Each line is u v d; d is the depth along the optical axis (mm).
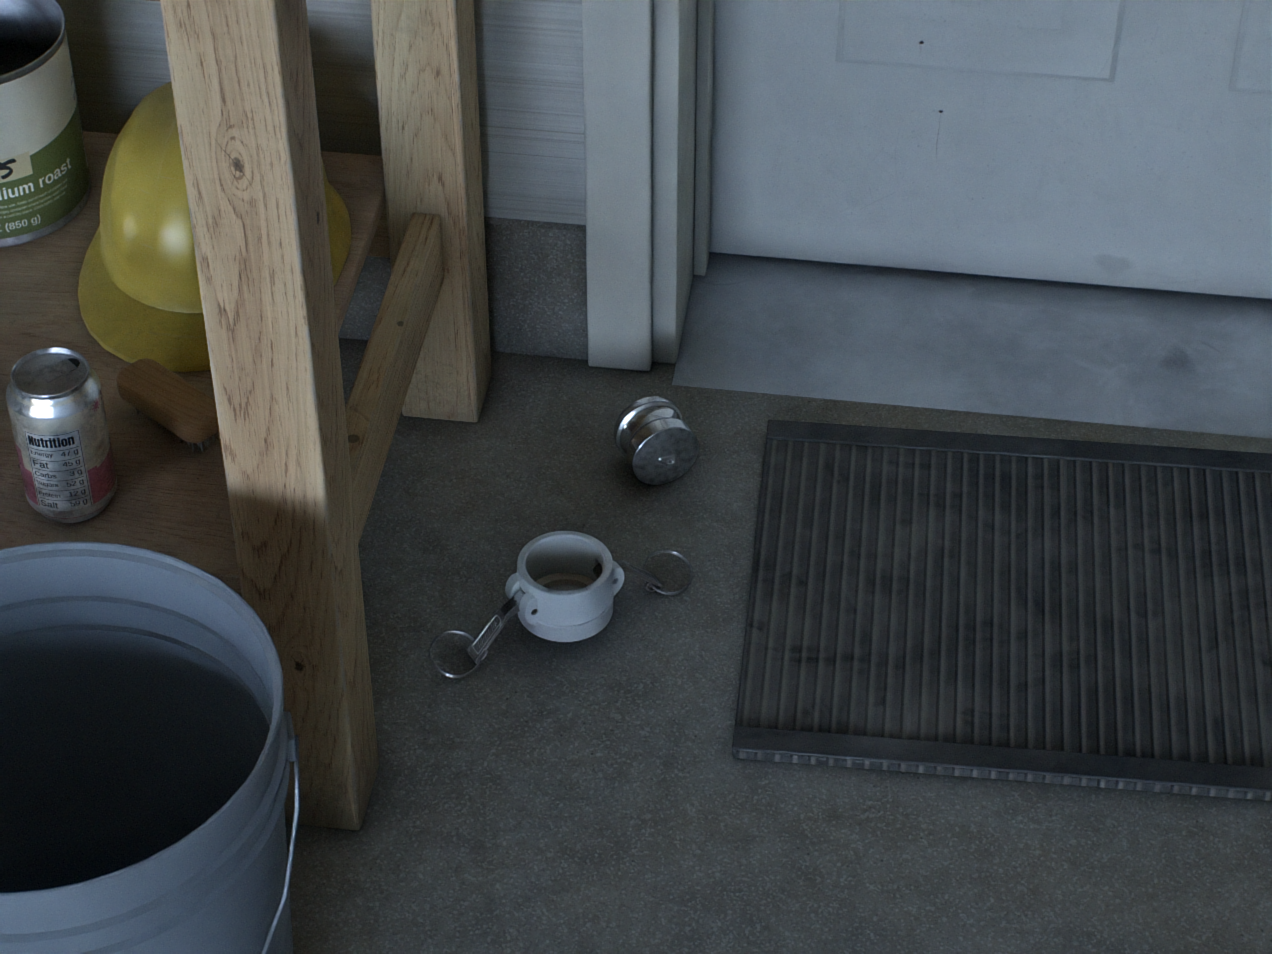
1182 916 2024
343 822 2081
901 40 2427
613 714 2178
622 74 2289
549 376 2496
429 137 2245
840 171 2529
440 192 2281
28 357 1938
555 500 2369
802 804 2106
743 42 2452
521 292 2473
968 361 2505
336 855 2069
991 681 2189
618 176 2359
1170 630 2232
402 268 2239
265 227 1710
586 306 2473
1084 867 2059
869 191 2540
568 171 2382
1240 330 2531
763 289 2580
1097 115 2450
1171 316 2547
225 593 1766
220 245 1725
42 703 1872
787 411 2458
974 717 2160
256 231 1713
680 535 2335
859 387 2482
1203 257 2535
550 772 2132
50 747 1898
